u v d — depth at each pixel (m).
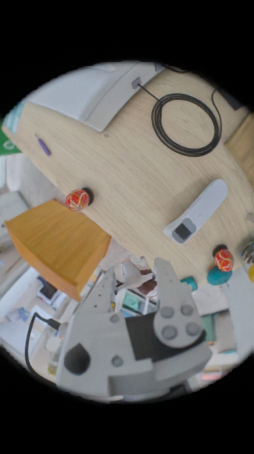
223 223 0.161
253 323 0.352
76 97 0.050
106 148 0.149
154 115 0.095
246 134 0.052
